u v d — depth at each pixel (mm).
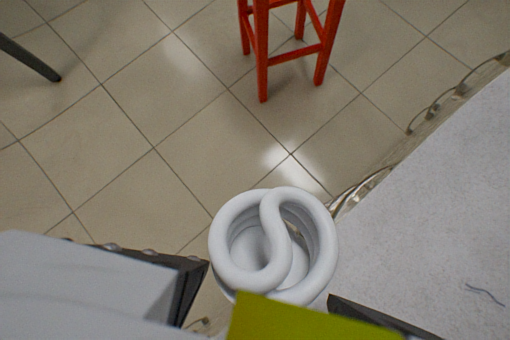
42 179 1280
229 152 1275
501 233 351
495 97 394
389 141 1256
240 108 1326
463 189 365
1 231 1231
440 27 1384
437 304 334
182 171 1262
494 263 343
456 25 1382
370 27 1403
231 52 1401
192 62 1398
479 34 1363
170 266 90
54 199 1255
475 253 346
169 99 1353
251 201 126
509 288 337
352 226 360
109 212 1231
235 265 103
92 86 1388
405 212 361
